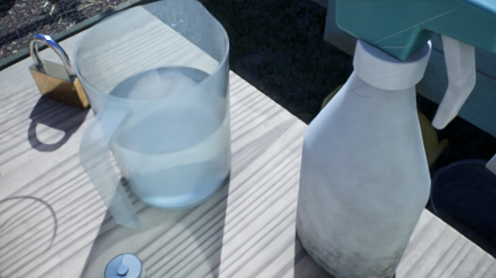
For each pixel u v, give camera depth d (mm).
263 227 396
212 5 2187
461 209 1317
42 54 558
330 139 282
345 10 231
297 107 1713
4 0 2172
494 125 827
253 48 1956
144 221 402
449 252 378
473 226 1334
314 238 350
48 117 488
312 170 304
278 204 411
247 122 479
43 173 438
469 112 853
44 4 2169
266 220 400
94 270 372
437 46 830
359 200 282
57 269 373
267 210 407
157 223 400
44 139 467
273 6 2135
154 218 404
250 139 463
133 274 320
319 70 1863
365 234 303
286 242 386
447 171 1199
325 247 343
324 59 1909
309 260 375
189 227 397
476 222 1320
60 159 450
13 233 396
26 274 370
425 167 273
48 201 417
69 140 466
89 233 395
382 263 327
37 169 442
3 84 523
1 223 402
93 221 403
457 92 213
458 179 1239
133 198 418
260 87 1761
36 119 486
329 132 282
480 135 1618
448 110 222
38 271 372
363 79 239
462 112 865
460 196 1286
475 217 1314
